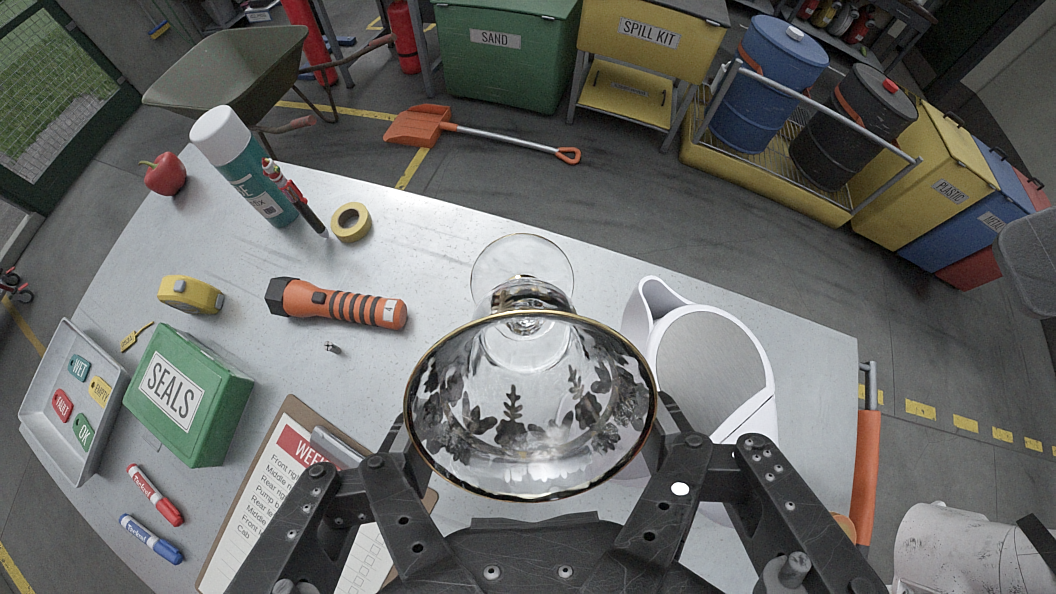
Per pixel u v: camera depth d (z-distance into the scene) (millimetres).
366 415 366
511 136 1605
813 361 410
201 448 284
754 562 65
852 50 2278
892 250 1437
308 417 355
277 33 1167
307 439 343
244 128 324
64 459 263
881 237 1407
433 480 343
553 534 67
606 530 66
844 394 391
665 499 66
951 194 986
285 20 2229
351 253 446
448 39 1350
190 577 255
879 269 1436
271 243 448
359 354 393
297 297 370
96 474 282
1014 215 856
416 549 60
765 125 1271
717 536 322
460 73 1523
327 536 81
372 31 2051
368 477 85
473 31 1286
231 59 1264
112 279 407
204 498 300
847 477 343
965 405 1125
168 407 293
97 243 1294
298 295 371
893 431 1089
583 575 56
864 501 335
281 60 1040
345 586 279
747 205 1524
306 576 59
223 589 254
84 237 1306
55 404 301
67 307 1122
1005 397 1135
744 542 72
